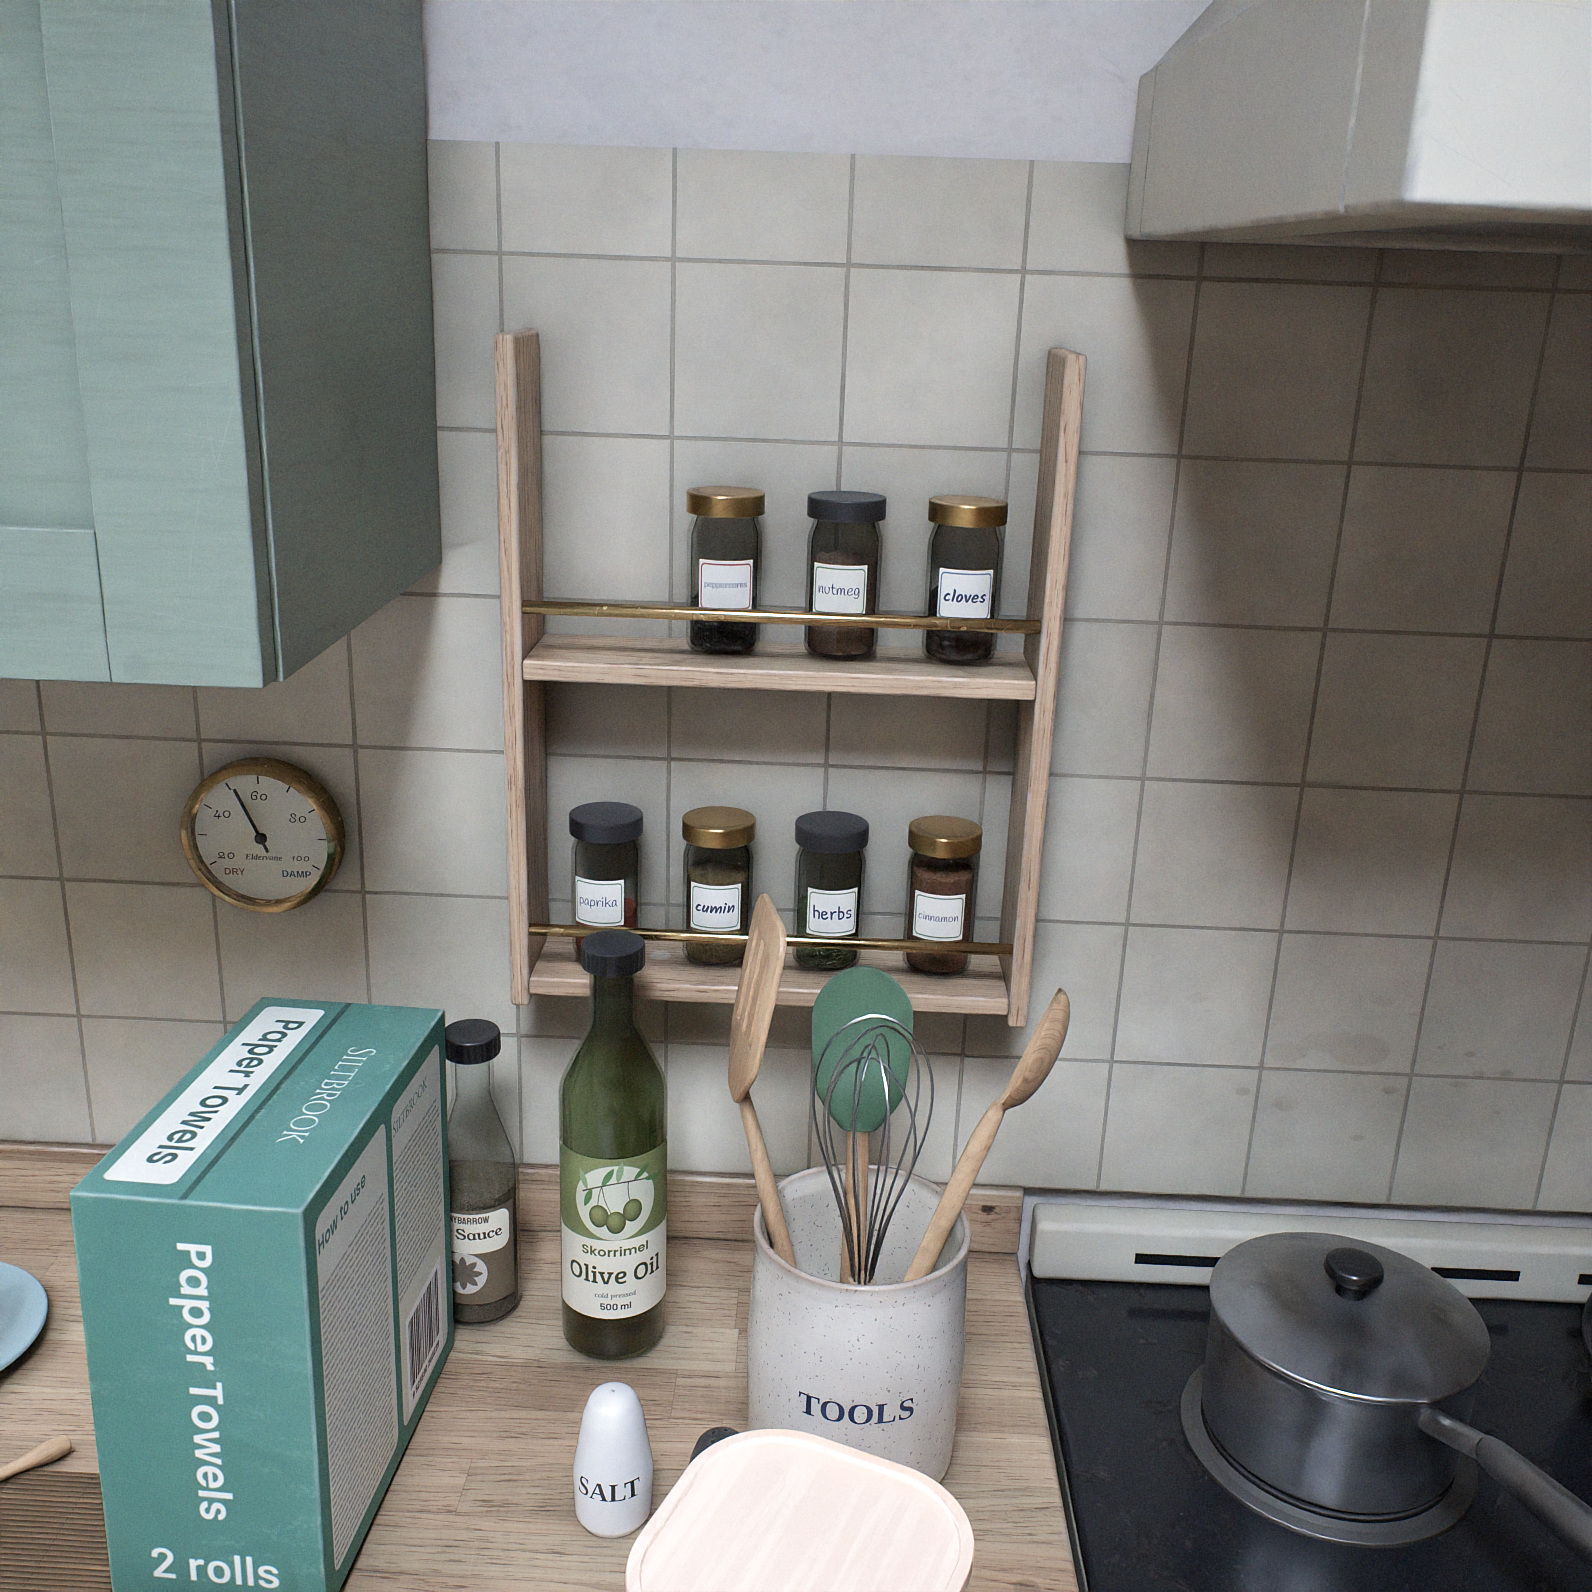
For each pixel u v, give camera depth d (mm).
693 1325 1007
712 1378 960
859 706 975
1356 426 912
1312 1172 1071
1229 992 1030
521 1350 978
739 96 878
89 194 598
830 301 899
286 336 665
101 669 659
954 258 889
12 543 643
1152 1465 909
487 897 1024
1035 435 919
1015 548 941
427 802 1004
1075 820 995
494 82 879
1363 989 1026
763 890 1016
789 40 868
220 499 634
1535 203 445
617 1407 821
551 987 960
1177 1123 1062
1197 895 1009
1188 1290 1068
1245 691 965
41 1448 867
